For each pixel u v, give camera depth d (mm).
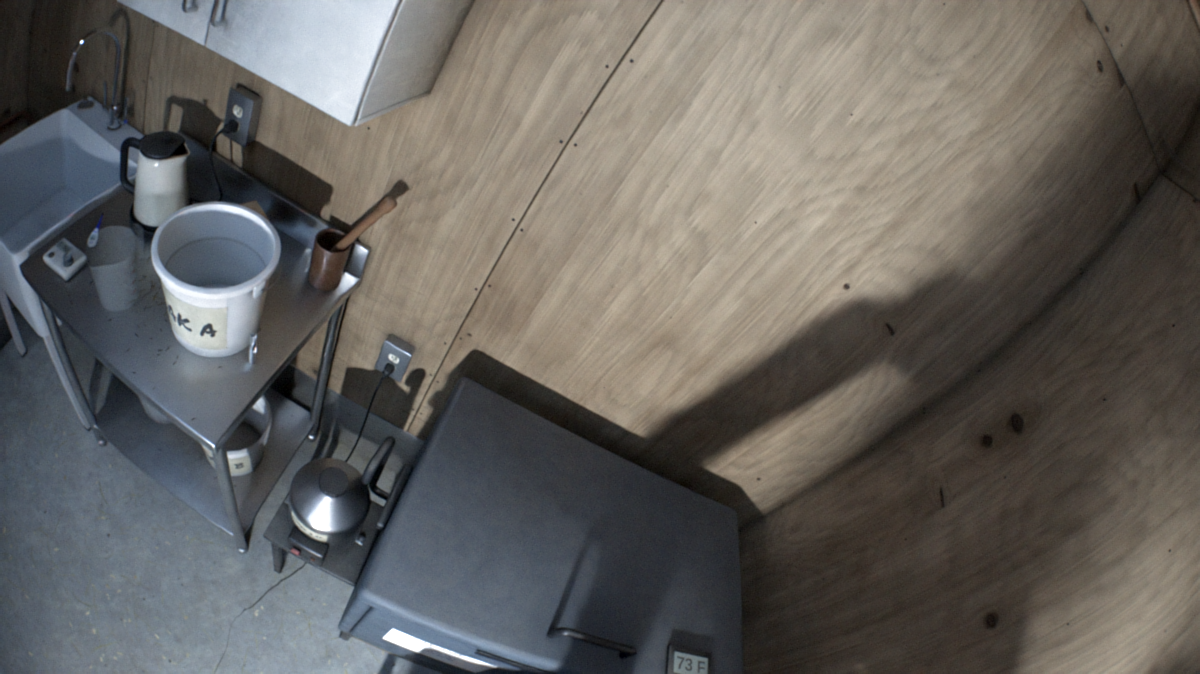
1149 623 317
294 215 1036
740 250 974
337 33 535
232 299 683
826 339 1076
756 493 1469
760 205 909
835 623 1036
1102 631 415
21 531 595
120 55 731
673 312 1089
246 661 932
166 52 790
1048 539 652
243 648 954
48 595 565
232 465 1126
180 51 792
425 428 1486
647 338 1144
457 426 1016
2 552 479
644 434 1352
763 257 975
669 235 977
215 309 671
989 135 724
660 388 1236
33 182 731
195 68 823
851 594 1052
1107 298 733
